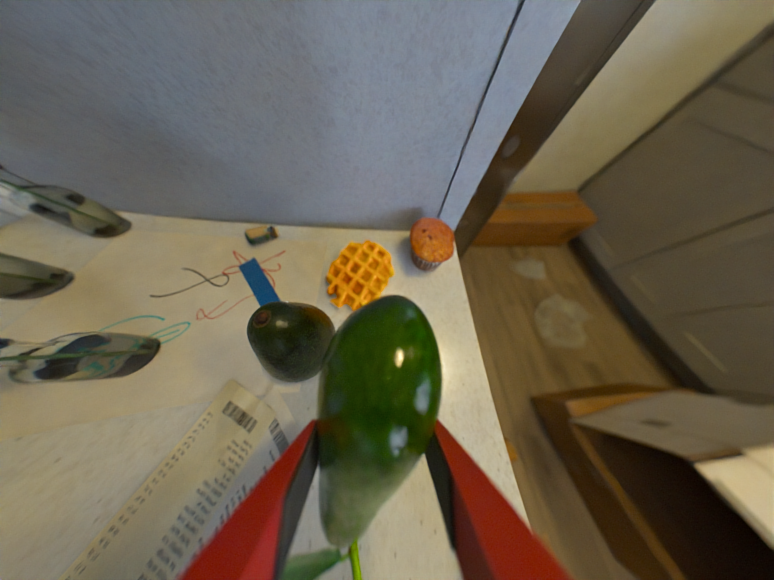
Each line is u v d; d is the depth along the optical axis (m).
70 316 0.237
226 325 0.237
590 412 0.871
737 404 0.807
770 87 0.994
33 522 0.176
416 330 0.077
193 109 0.198
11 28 0.179
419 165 0.236
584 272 1.474
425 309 0.266
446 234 0.261
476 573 0.059
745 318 0.984
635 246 1.231
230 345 0.227
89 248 0.274
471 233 0.418
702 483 0.814
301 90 0.179
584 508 0.891
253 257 0.285
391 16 0.149
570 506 0.887
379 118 0.195
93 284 0.253
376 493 0.070
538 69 0.173
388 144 0.215
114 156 0.242
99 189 0.280
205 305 0.247
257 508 0.063
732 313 1.003
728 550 0.753
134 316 0.238
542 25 0.156
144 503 0.175
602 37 0.204
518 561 0.054
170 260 0.273
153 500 0.176
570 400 0.891
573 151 1.294
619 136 1.257
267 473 0.073
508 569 0.052
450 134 0.209
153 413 0.199
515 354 1.148
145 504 0.175
